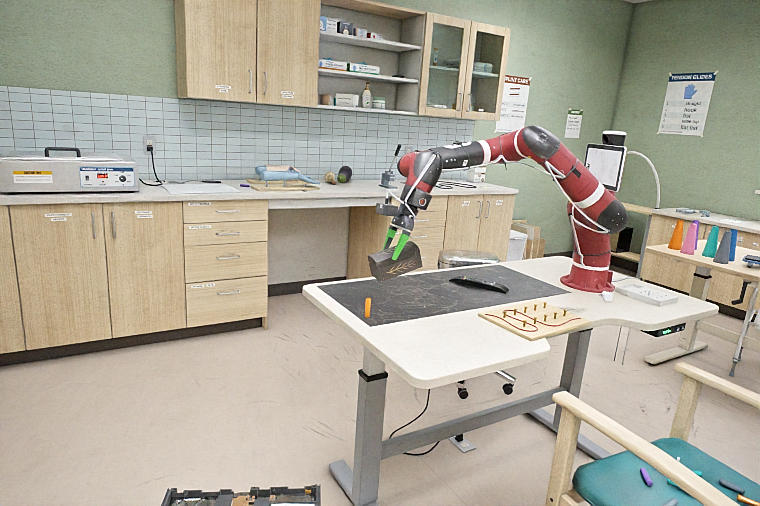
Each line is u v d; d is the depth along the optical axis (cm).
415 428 240.4
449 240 396.0
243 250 313.5
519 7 449.5
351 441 227.5
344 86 384.3
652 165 484.7
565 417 141.2
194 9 291.9
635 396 283.9
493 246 422.0
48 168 256.9
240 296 320.2
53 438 215.8
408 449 191.0
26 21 281.1
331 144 391.3
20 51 283.2
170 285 296.5
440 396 270.0
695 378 162.3
